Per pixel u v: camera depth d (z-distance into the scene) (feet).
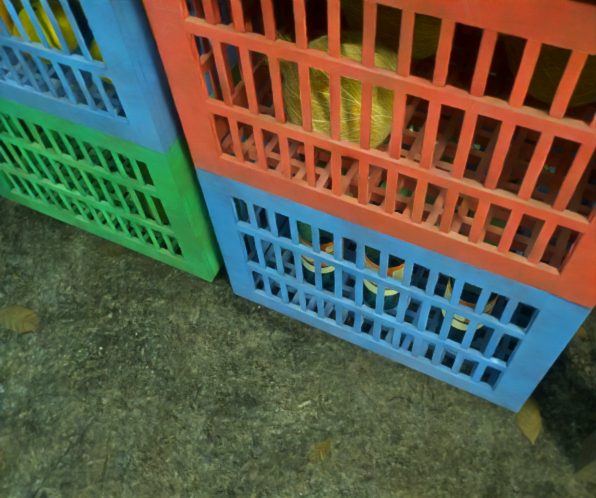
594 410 2.462
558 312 1.786
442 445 2.432
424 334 2.295
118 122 2.113
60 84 2.363
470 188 1.548
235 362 2.691
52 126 2.361
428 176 1.586
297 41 1.438
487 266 1.773
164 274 2.967
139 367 2.712
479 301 1.951
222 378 2.655
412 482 2.366
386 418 2.508
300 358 2.678
